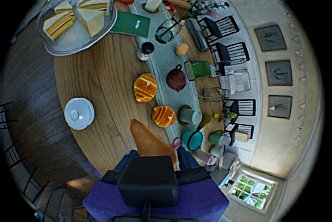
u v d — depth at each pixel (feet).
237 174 5.468
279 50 1.433
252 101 4.452
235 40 3.780
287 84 1.686
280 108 2.481
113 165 1.080
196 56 1.646
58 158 2.013
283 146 2.165
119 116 1.106
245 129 5.190
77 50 0.511
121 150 1.134
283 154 2.024
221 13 3.277
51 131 1.943
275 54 1.817
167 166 0.165
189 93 1.591
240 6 1.836
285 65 1.442
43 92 1.670
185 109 1.466
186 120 1.372
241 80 4.735
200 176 0.191
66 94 0.757
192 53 1.592
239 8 2.007
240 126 5.536
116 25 0.898
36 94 1.436
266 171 3.296
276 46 1.491
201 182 0.165
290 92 1.590
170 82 1.183
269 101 3.209
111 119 1.061
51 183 1.399
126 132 1.157
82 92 0.865
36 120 1.472
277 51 1.595
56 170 1.827
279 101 2.489
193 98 1.643
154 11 1.136
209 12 0.605
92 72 0.900
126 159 0.367
